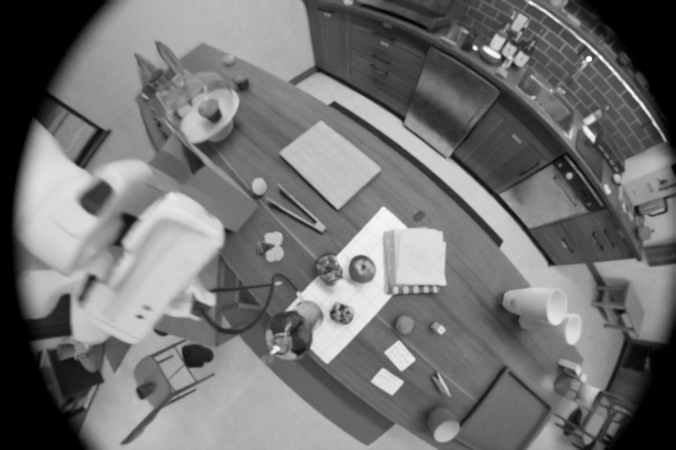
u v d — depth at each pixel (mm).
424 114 1384
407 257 517
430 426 380
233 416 1160
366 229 551
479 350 475
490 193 1567
